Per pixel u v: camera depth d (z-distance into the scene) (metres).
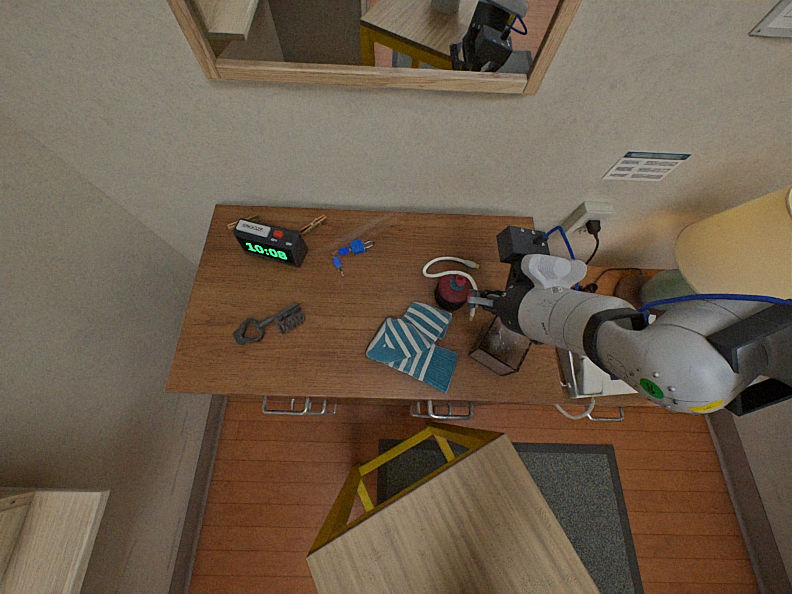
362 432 1.319
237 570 1.139
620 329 0.265
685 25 0.402
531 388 0.607
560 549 0.488
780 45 0.420
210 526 1.184
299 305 0.653
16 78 0.490
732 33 0.409
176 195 0.750
